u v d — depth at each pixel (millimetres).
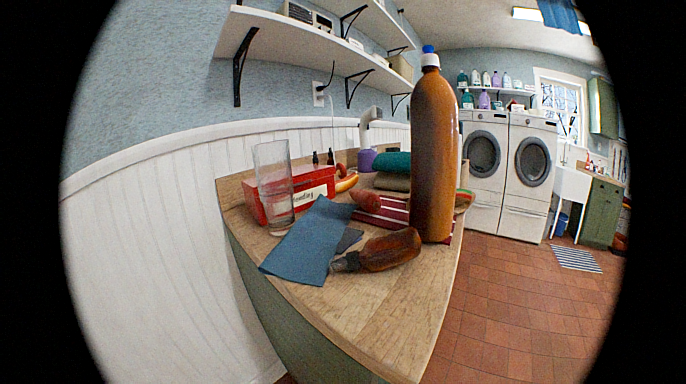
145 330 247
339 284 206
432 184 228
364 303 175
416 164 242
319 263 242
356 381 159
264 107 570
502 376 468
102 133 135
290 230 313
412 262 227
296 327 236
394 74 835
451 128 201
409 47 1103
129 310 211
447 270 199
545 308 642
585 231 772
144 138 263
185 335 376
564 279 708
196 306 426
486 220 1754
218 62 396
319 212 406
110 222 186
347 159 952
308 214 378
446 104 192
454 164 217
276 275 223
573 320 372
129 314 207
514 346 576
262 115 571
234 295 552
